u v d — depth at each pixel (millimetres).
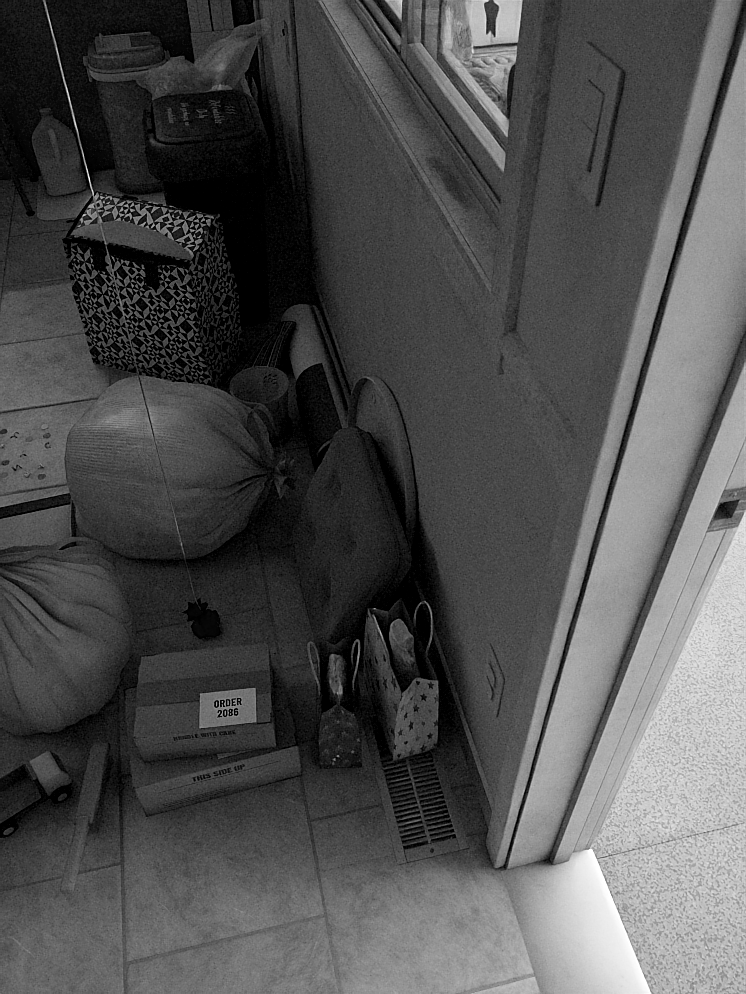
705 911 1473
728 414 760
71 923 1469
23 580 1591
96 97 3253
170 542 1885
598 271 776
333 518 1804
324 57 1932
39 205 3239
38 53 3105
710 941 1440
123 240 2248
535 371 957
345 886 1507
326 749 1608
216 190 2327
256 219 2426
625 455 788
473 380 1217
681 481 835
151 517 1833
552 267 876
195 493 1814
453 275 1170
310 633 1880
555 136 817
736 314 694
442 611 1687
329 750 1613
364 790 1629
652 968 1412
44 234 3096
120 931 1459
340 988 1397
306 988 1396
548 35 778
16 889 1509
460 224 1170
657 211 619
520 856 1491
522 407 1011
